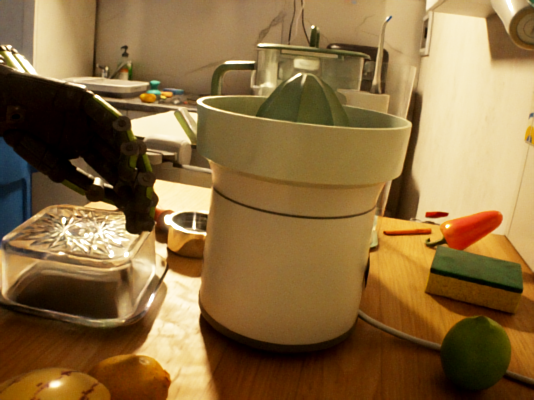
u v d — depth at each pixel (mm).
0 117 332
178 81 2344
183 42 2293
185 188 763
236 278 340
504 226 665
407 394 302
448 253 483
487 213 544
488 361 277
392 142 300
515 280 419
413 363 339
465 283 432
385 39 1994
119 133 319
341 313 342
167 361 330
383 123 390
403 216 1865
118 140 319
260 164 298
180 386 304
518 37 467
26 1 1933
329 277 326
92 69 2461
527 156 587
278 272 324
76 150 367
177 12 2270
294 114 336
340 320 343
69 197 2027
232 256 341
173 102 1833
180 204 683
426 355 349
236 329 345
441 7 868
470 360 283
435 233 632
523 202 579
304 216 312
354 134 284
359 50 1750
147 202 318
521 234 566
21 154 354
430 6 895
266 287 328
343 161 288
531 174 564
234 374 321
